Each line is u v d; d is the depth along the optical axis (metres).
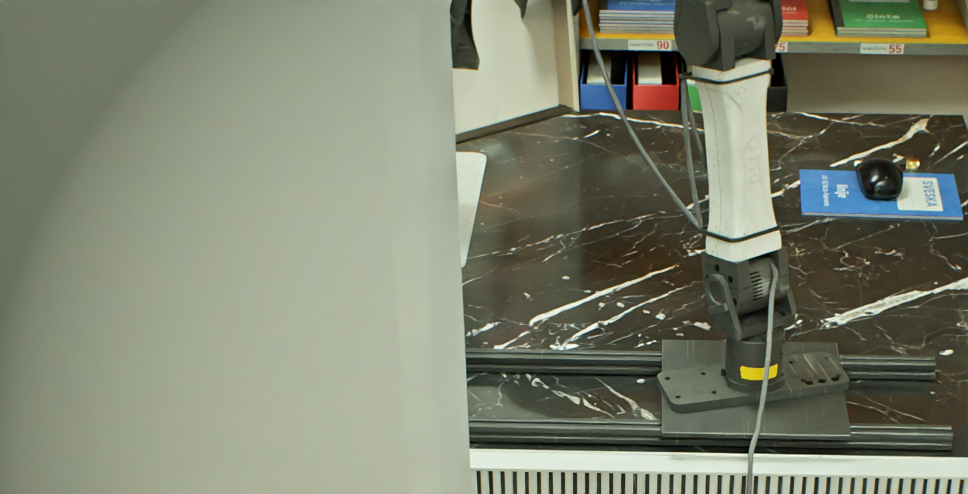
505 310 2.147
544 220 2.353
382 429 1.071
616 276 2.223
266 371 1.048
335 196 0.989
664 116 2.648
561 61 2.121
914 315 2.147
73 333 1.033
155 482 1.088
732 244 1.852
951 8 3.101
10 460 1.078
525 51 2.124
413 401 1.061
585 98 2.975
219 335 1.035
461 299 1.025
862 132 2.605
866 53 2.968
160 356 1.042
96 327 1.031
